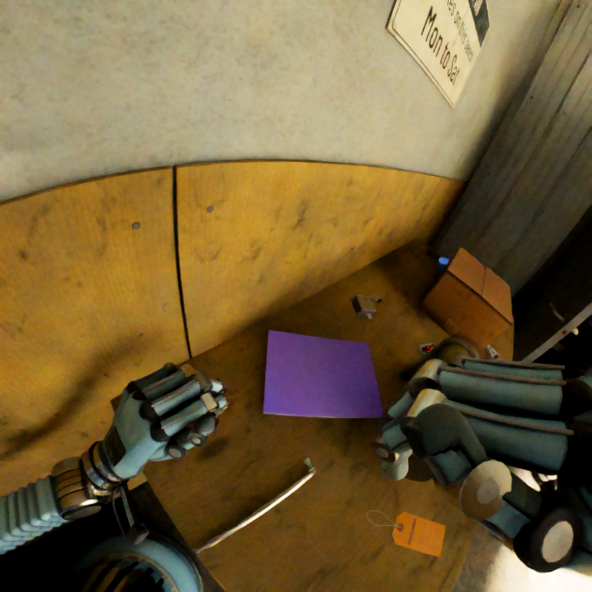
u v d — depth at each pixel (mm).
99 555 406
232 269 334
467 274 600
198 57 135
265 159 256
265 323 506
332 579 202
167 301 283
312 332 520
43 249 138
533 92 828
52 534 476
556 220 1018
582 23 460
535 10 381
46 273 150
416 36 234
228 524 237
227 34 133
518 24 381
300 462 324
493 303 526
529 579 571
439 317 637
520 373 81
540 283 1166
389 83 285
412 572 211
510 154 1101
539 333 824
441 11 215
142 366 324
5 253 114
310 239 427
